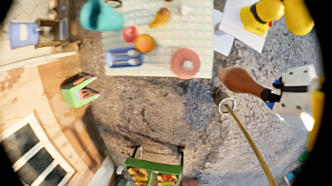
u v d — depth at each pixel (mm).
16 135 443
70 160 1123
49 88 955
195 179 2031
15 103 478
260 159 362
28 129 625
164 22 393
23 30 393
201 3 361
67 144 1151
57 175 831
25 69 605
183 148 1569
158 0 393
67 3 708
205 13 374
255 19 325
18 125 496
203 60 450
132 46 471
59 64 1095
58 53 1016
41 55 799
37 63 758
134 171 1107
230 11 424
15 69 478
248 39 450
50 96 968
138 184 1316
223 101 1030
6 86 378
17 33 342
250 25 390
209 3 352
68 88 1061
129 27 444
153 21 395
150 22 438
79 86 1168
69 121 1266
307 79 55
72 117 1336
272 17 227
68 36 845
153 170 989
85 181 1282
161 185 1213
